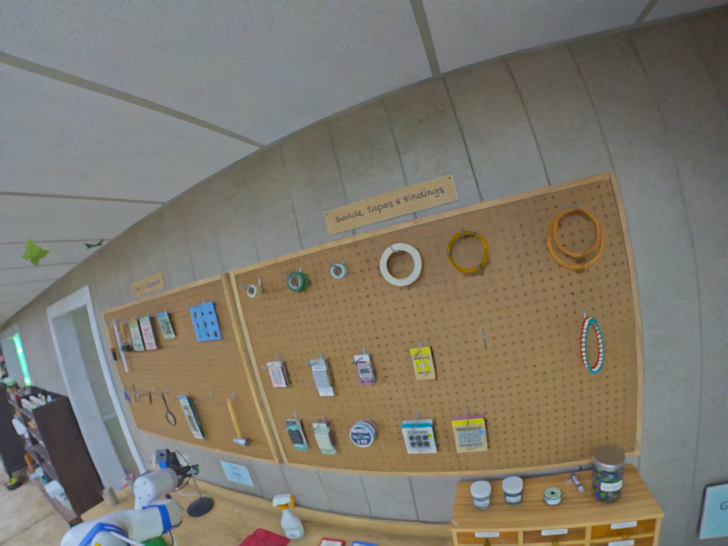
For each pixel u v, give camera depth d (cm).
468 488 76.3
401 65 67.3
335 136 89.6
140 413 152.7
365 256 87.1
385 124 83.3
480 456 78.7
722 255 50.3
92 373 250.7
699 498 53.0
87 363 248.5
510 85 68.6
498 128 71.6
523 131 69.1
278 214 100.1
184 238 120.4
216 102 65.0
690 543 53.3
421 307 82.2
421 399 84.5
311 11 44.5
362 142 86.6
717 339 51.8
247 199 104.8
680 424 56.4
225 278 109.2
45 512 202.9
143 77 47.5
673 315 57.1
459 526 62.9
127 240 140.8
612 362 62.8
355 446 94.8
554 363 69.2
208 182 112.0
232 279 107.2
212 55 48.8
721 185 48.8
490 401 76.7
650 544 43.0
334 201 91.8
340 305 91.6
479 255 75.0
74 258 155.4
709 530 48.7
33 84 35.8
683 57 48.2
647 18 48.1
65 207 87.3
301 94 72.2
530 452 72.7
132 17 33.4
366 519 96.5
